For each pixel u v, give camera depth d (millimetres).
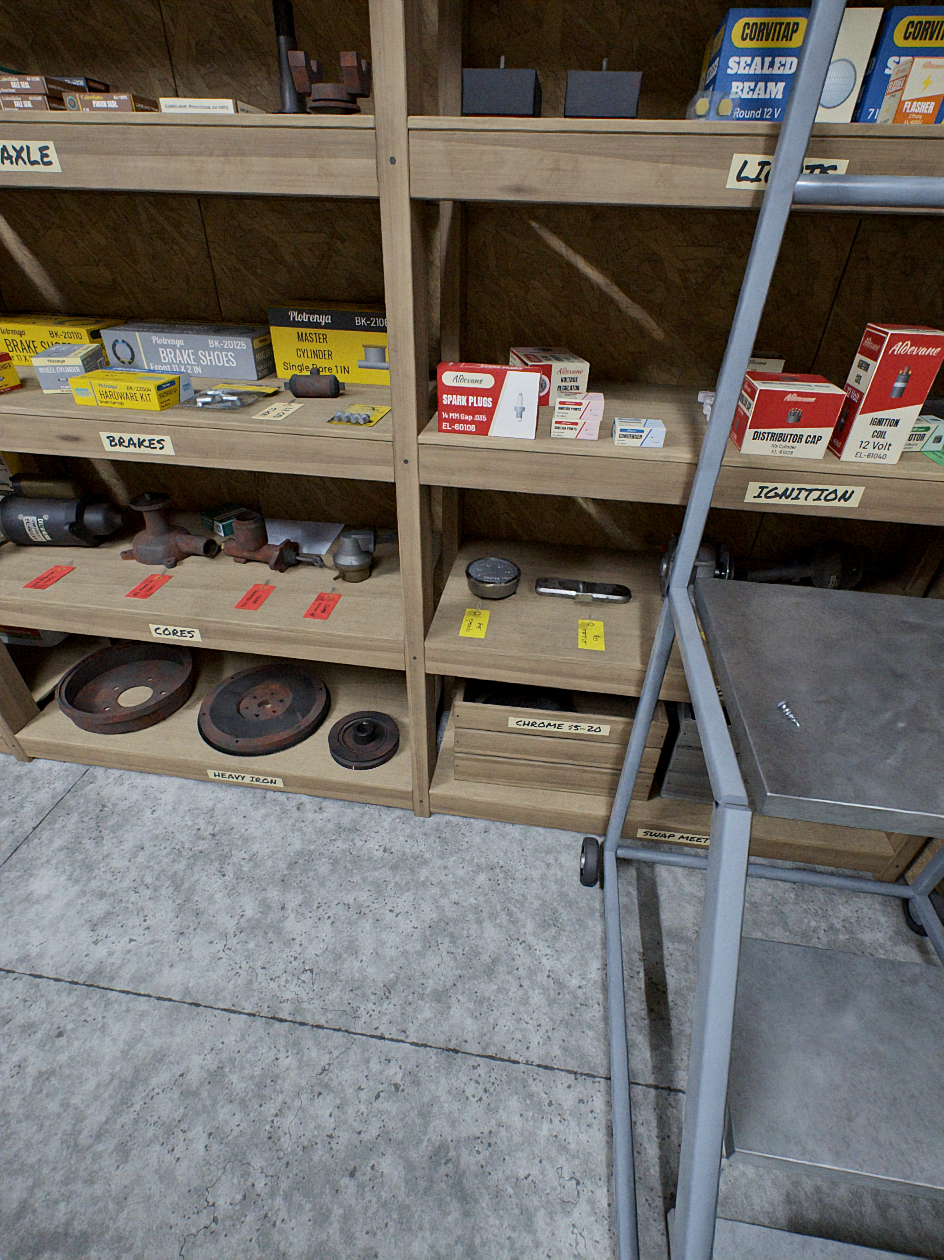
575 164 667
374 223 1119
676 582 836
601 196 680
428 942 1151
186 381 994
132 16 999
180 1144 893
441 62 908
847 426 817
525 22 936
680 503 872
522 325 1182
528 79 748
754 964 648
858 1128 532
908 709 626
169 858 1285
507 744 1270
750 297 631
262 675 1597
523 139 661
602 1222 835
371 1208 841
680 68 940
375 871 1273
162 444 938
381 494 1436
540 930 1177
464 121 659
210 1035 1012
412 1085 961
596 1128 922
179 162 720
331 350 1105
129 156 724
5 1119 911
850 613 781
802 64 529
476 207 1082
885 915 1222
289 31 925
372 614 1160
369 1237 817
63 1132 901
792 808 533
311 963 1113
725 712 1405
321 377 1012
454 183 693
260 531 1256
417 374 833
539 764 1293
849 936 1184
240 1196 847
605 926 1187
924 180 562
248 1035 1013
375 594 1221
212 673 1647
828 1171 513
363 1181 864
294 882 1247
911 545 1285
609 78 744
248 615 1145
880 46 755
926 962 1146
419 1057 993
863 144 624
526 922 1189
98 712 1501
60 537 1304
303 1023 1030
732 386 683
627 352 1182
